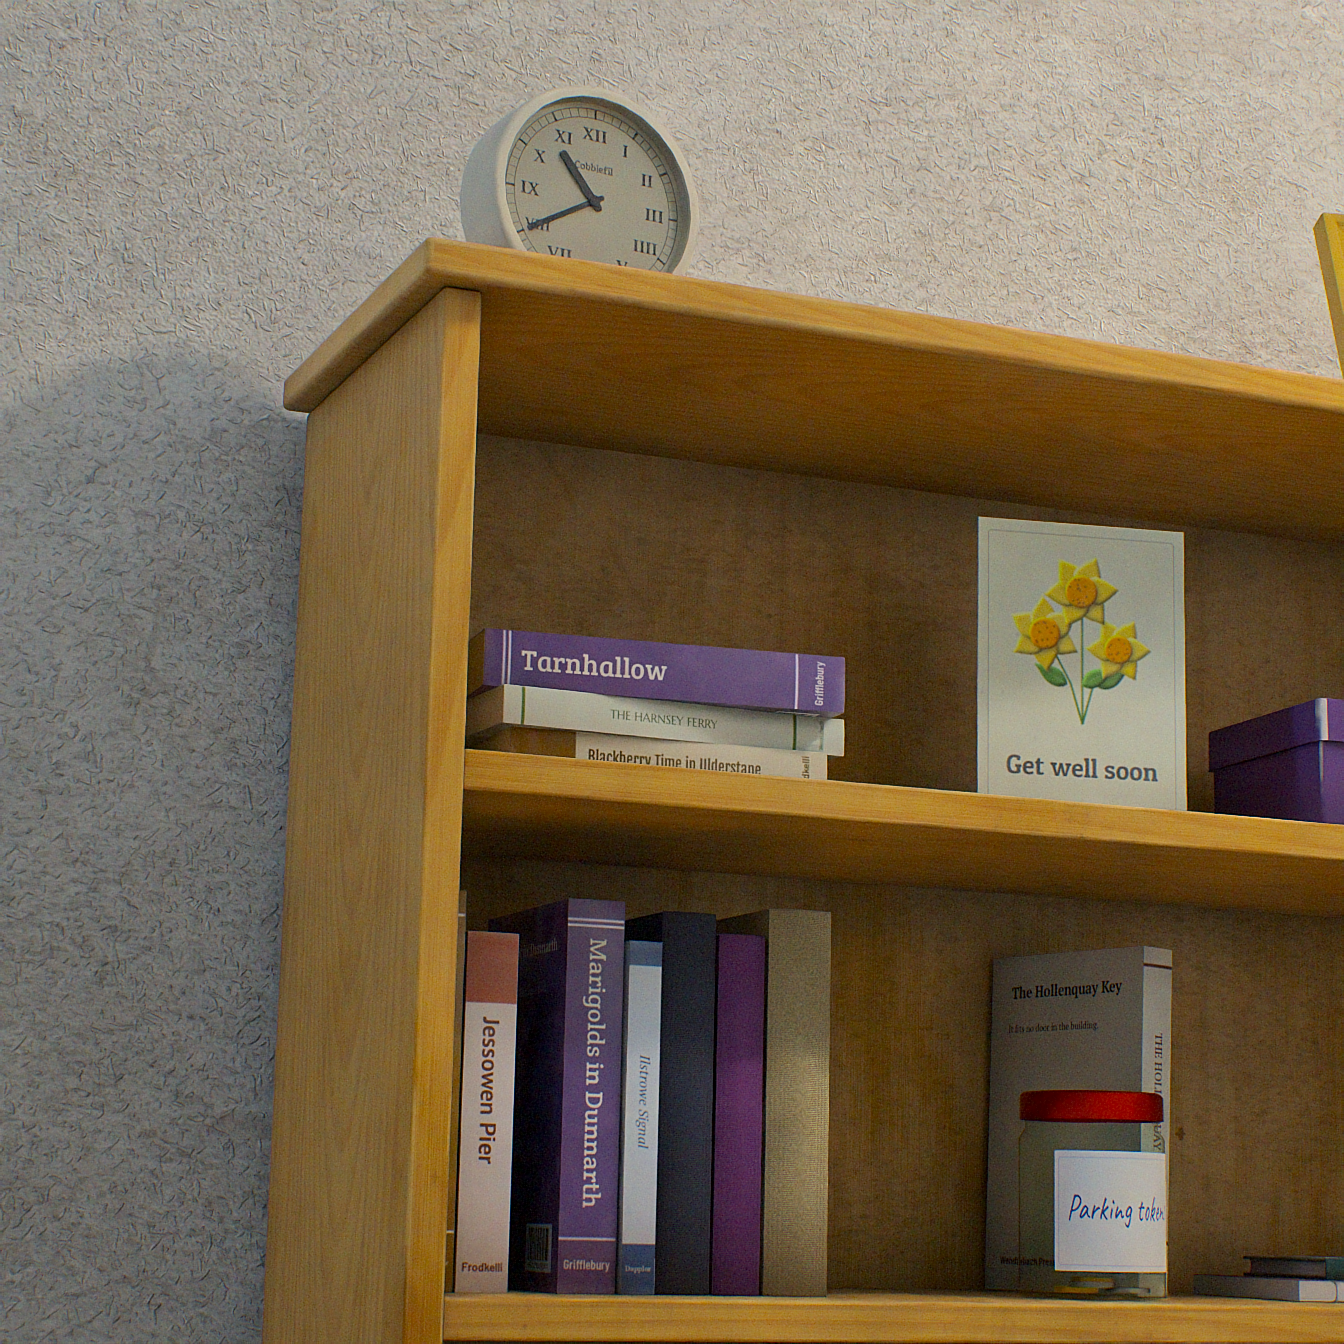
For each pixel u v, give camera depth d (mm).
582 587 1689
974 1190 1722
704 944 1481
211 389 1648
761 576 1736
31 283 1617
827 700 1522
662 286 1442
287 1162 1532
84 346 1623
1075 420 1624
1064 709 1614
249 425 1653
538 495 1688
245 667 1628
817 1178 1482
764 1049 1490
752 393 1586
